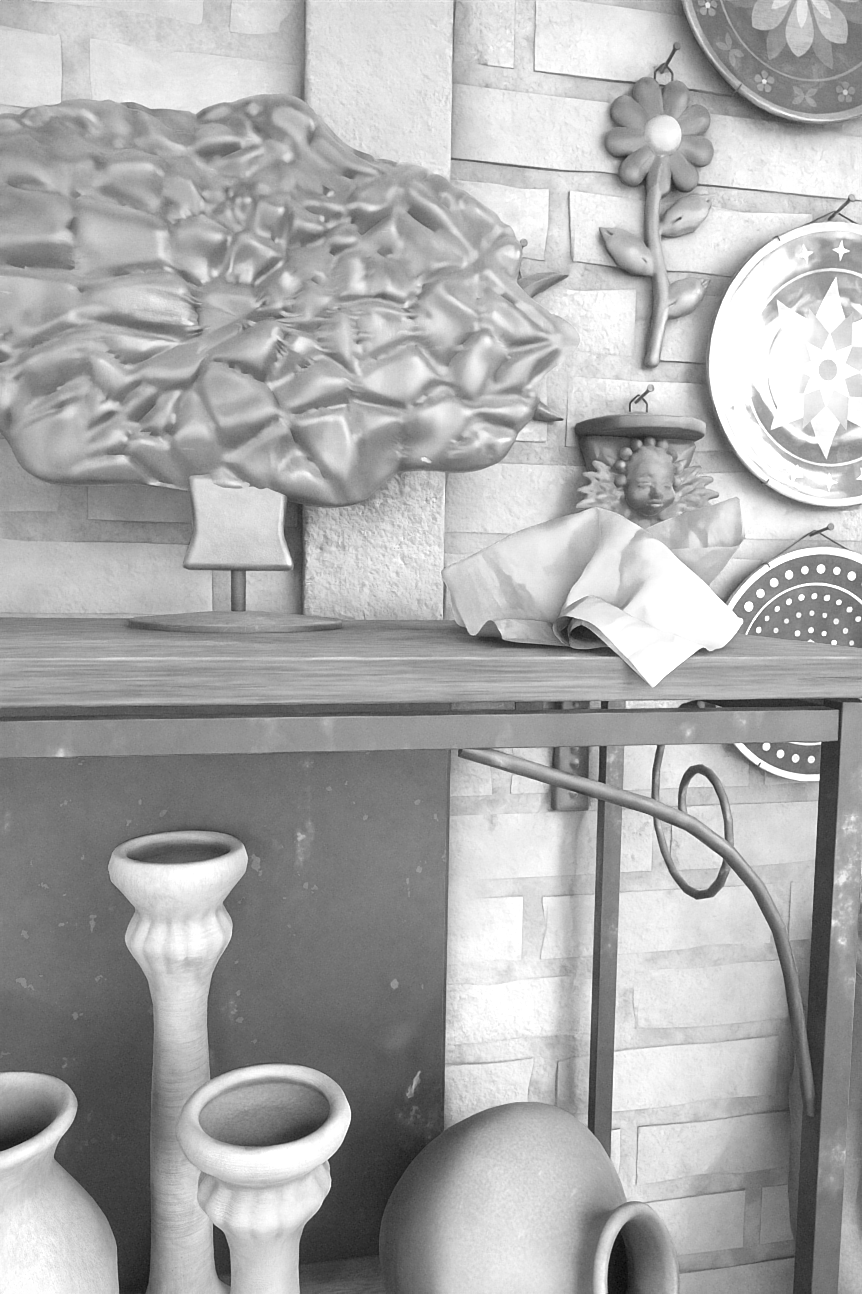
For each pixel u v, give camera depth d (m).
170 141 0.671
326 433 0.717
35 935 0.837
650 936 1.023
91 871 0.842
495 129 0.916
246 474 0.709
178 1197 0.773
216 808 0.860
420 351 0.730
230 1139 0.600
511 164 0.923
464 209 0.746
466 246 0.740
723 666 0.519
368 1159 0.918
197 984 0.766
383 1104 0.916
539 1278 0.675
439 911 0.911
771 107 0.941
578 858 0.998
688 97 0.938
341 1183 0.914
